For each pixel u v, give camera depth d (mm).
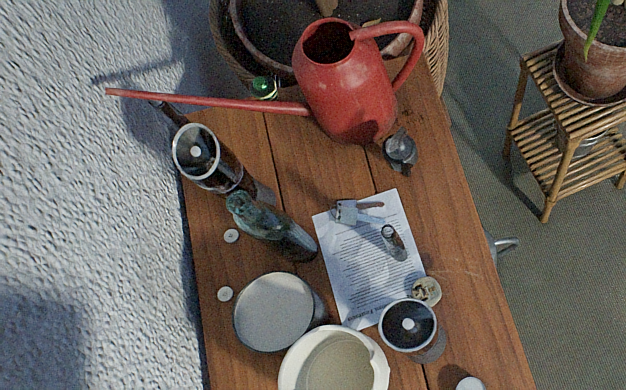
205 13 1128
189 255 723
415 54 677
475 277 674
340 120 680
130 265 580
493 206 1518
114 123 635
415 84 771
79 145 558
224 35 1001
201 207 721
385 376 565
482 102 1631
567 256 1461
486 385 631
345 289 674
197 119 765
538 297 1427
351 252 690
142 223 630
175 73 868
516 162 1561
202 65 1006
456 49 1697
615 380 1351
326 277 682
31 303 437
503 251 1391
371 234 697
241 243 702
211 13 945
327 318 650
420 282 663
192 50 981
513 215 1507
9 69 502
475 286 670
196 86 944
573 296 1424
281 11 952
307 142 747
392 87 730
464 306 662
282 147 746
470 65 1676
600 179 1373
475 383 618
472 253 685
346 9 948
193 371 646
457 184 718
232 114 766
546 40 1694
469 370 637
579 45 904
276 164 738
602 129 1081
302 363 587
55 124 533
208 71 1032
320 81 622
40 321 440
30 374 418
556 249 1469
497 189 1535
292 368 561
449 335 651
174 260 680
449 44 1704
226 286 683
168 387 584
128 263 578
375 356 534
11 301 420
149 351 568
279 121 760
